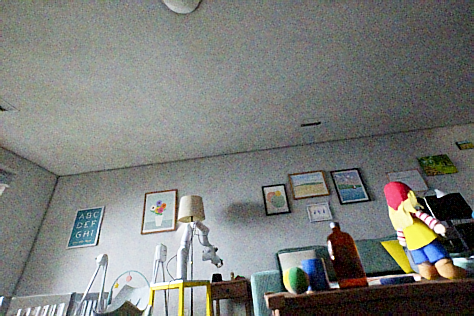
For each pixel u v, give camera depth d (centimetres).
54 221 331.8
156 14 175.8
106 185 355.0
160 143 322.1
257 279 178.4
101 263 239.1
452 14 203.5
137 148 326.7
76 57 199.4
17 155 310.5
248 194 329.0
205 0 170.9
